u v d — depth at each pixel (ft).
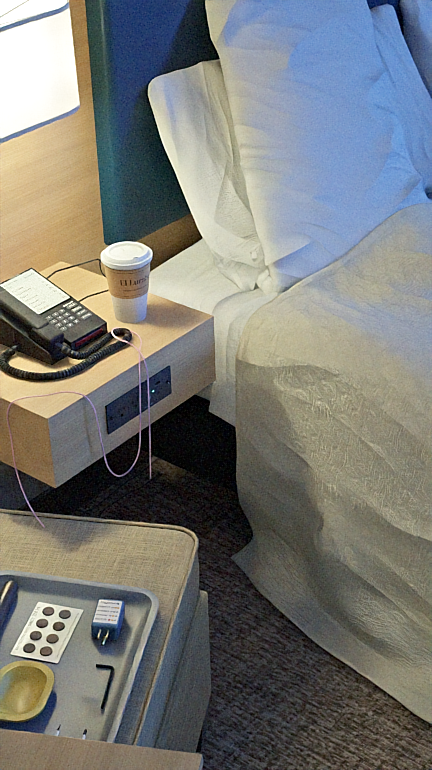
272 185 8.491
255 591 9.009
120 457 10.120
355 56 9.165
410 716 7.953
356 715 7.972
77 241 8.718
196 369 7.947
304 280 8.410
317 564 8.452
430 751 7.705
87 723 5.820
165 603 6.548
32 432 7.097
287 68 8.673
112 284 7.721
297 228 8.501
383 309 8.238
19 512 7.253
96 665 6.117
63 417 7.050
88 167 8.573
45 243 8.470
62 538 7.032
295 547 8.808
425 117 10.194
